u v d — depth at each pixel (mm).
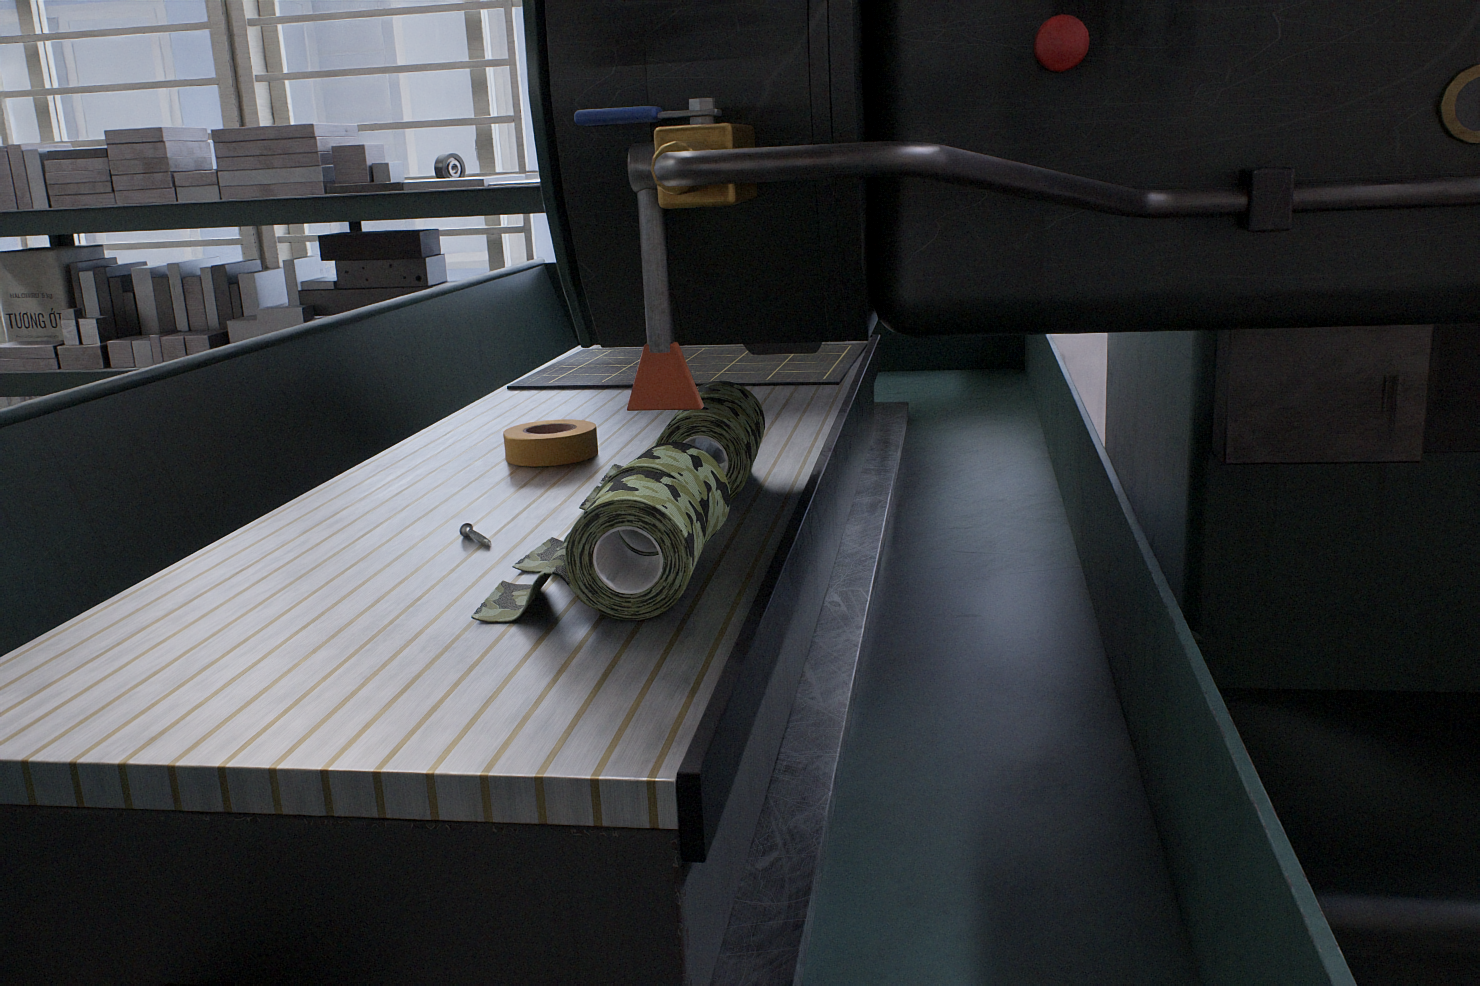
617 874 435
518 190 2765
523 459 868
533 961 449
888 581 959
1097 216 674
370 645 556
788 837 580
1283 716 1016
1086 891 554
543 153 664
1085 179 599
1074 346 3247
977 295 694
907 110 676
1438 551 1017
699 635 548
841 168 506
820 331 712
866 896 558
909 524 1100
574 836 434
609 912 439
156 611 614
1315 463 968
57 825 467
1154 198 640
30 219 2963
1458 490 1002
